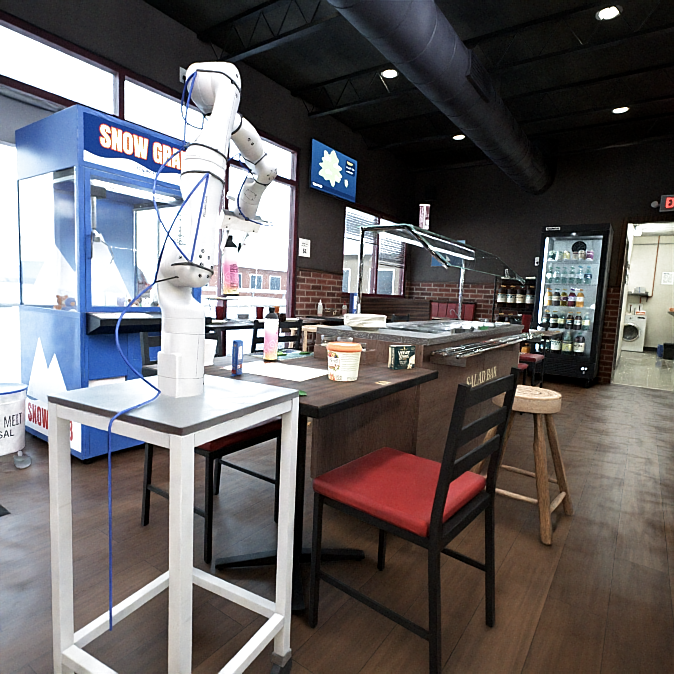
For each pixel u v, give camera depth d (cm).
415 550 178.7
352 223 591.7
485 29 346.1
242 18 340.9
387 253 683.3
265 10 329.8
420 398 183.7
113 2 313.6
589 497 235.6
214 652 124.1
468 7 321.0
